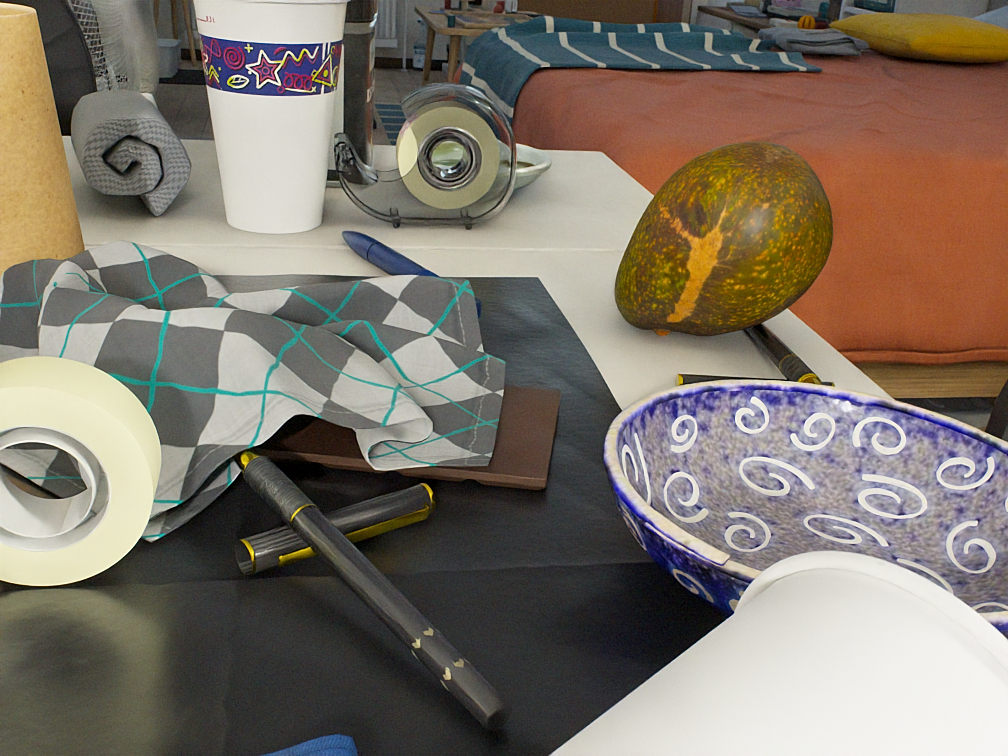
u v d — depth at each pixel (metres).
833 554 0.189
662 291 0.463
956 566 0.316
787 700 0.161
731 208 0.438
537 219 0.655
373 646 0.272
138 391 0.333
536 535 0.325
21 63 0.432
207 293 0.441
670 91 2.050
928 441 0.346
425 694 0.258
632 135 1.665
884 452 0.350
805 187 0.441
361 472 0.354
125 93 0.634
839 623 0.174
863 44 2.709
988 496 0.328
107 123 0.575
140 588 0.288
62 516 0.289
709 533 0.322
